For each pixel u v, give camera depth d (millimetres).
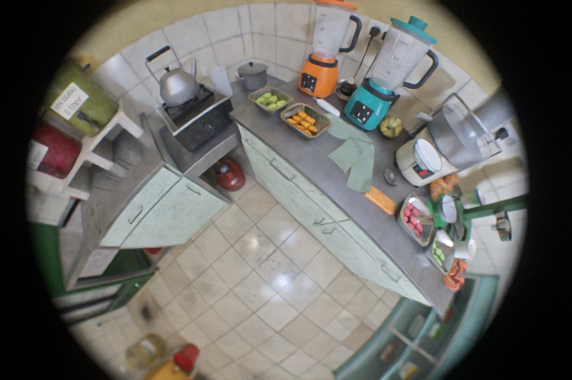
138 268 808
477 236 329
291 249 1087
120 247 460
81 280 302
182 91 401
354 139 414
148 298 869
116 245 411
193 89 436
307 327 847
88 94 185
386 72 241
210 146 599
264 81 730
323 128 415
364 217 337
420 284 257
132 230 473
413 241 306
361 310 871
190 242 1095
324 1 167
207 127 525
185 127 452
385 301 877
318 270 1023
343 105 492
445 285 232
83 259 266
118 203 351
